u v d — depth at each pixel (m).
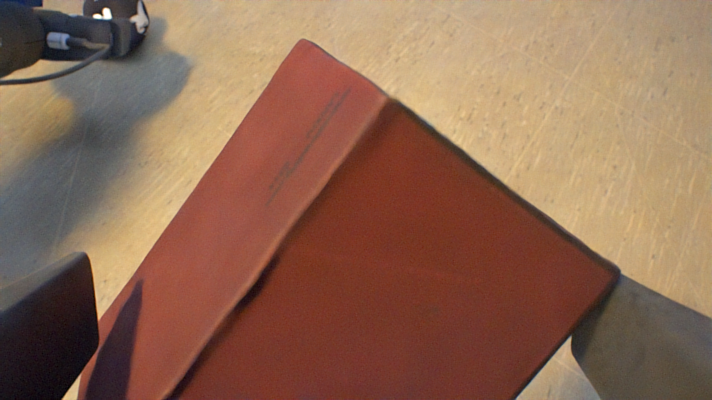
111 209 0.481
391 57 0.601
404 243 0.078
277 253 0.073
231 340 0.076
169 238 0.113
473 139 0.522
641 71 0.576
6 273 0.444
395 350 0.084
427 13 0.650
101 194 0.492
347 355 0.082
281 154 0.089
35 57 0.446
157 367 0.084
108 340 0.110
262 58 0.606
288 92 0.101
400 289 0.080
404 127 0.072
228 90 0.575
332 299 0.078
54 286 0.090
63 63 0.611
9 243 0.462
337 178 0.072
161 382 0.080
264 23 0.647
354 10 0.658
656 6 0.648
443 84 0.571
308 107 0.089
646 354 0.082
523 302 0.087
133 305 0.109
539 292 0.087
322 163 0.075
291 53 0.112
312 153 0.079
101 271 0.442
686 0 0.655
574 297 0.090
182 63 0.605
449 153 0.075
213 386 0.078
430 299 0.082
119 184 0.499
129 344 0.100
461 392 0.090
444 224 0.079
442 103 0.554
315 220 0.074
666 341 0.078
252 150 0.101
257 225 0.082
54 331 0.090
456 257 0.081
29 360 0.082
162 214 0.476
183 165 0.511
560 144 0.515
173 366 0.080
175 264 0.102
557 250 0.086
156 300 0.100
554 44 0.608
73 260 0.098
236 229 0.088
